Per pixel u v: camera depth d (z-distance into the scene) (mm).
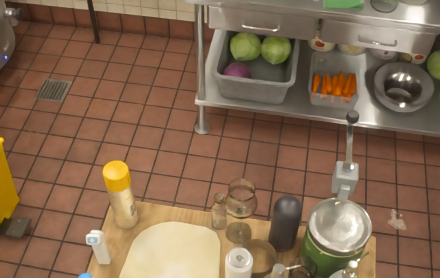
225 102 2778
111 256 1501
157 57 3338
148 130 2969
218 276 1465
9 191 2541
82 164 2817
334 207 1403
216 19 2327
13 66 3275
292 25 2284
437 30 2176
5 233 2553
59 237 2546
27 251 2496
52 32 3478
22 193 2698
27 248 2506
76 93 3138
